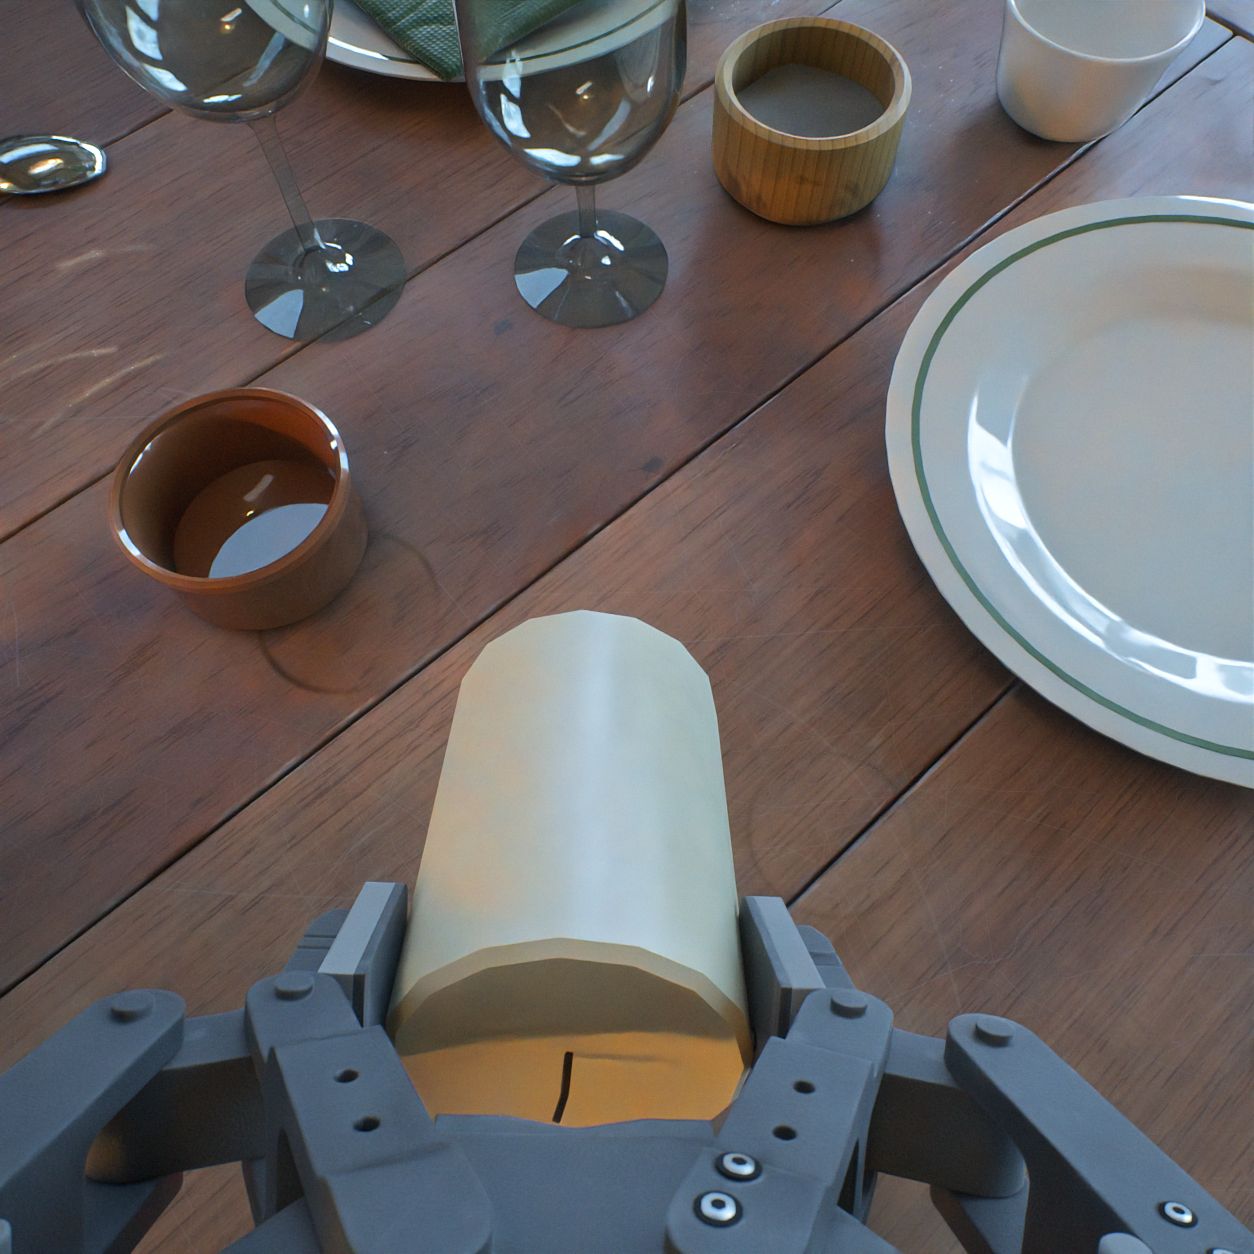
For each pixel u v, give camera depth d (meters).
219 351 0.451
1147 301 0.444
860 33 0.458
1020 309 0.433
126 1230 0.119
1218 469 0.412
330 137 0.506
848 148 0.431
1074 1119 0.119
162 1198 0.127
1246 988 0.337
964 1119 0.133
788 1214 0.089
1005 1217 0.130
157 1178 0.127
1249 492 0.407
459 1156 0.094
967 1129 0.133
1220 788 0.365
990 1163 0.132
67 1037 0.122
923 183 0.490
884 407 0.435
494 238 0.477
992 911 0.348
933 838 0.358
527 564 0.405
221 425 0.395
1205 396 0.427
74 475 0.424
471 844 0.172
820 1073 0.116
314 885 0.353
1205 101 0.511
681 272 0.468
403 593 0.400
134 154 0.502
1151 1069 0.327
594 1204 0.101
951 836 0.358
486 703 0.206
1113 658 0.366
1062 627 0.371
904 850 0.356
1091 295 0.441
